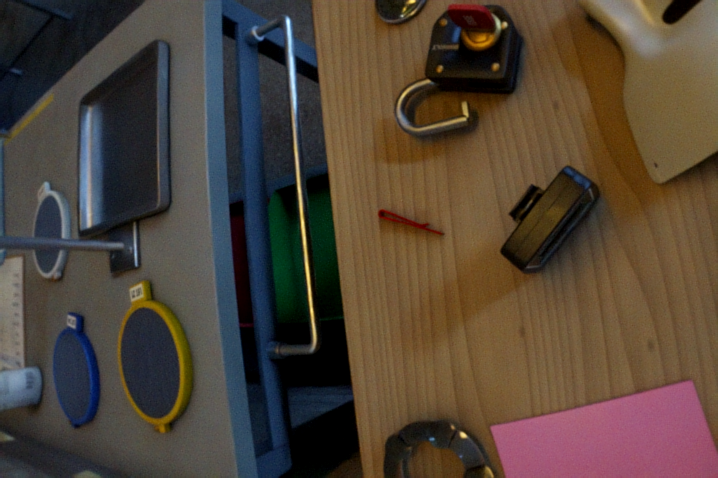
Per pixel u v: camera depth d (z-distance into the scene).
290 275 1.292
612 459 0.232
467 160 0.293
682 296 0.220
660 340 0.225
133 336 0.552
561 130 0.260
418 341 0.306
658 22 0.212
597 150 0.248
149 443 0.551
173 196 0.533
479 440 0.278
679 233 0.222
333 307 1.231
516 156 0.275
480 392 0.280
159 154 0.526
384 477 0.315
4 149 0.952
